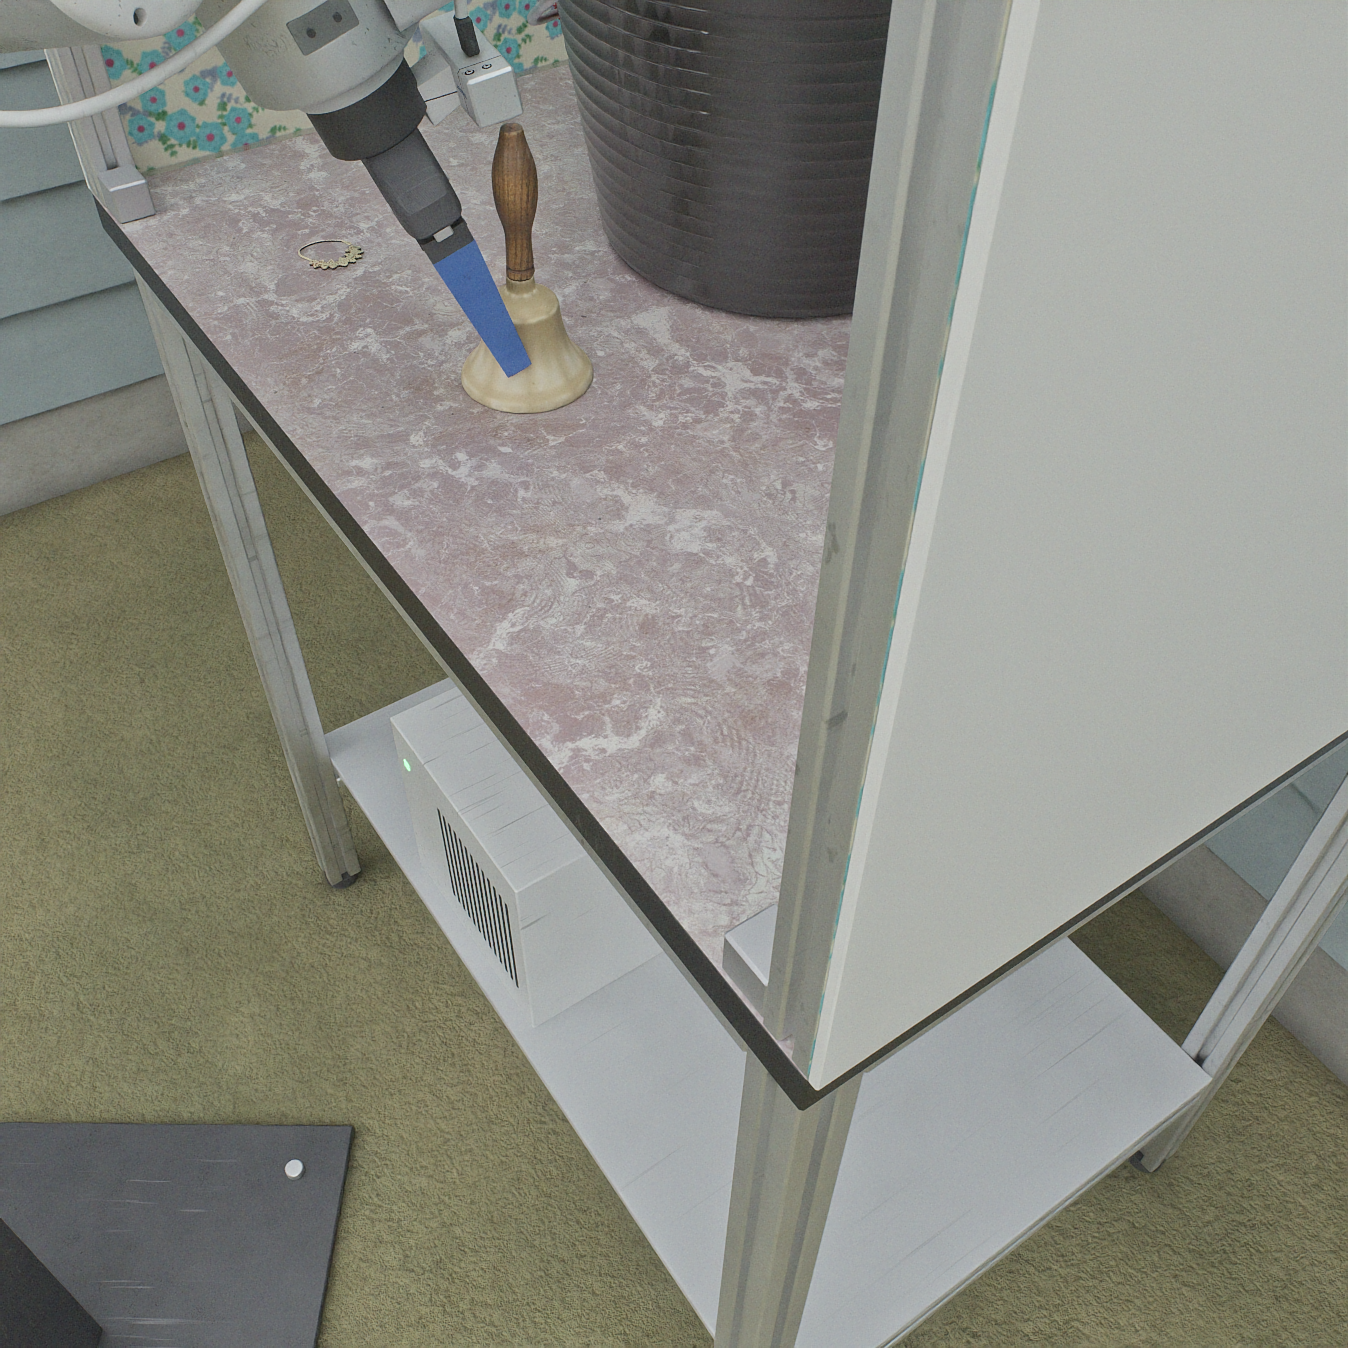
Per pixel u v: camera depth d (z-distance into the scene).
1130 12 0.240
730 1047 1.236
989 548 0.332
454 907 1.319
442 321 0.884
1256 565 0.445
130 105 0.973
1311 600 0.500
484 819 1.129
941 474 0.300
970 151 0.252
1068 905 0.562
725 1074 1.218
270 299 0.899
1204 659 0.472
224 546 1.233
